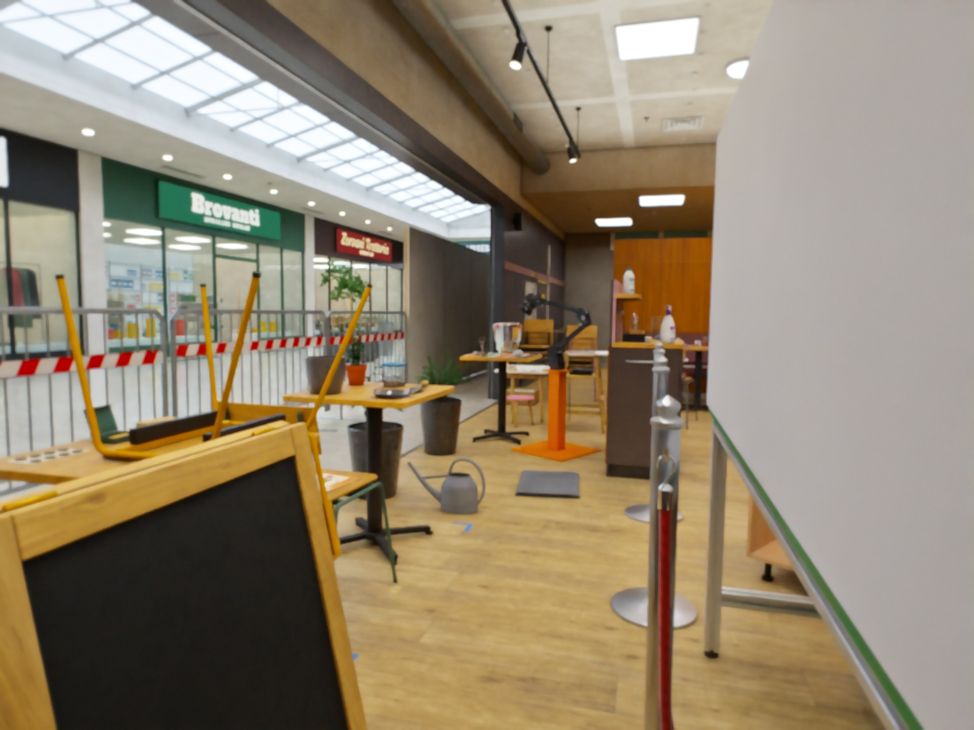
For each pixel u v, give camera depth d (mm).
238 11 2740
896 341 496
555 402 4851
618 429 4114
